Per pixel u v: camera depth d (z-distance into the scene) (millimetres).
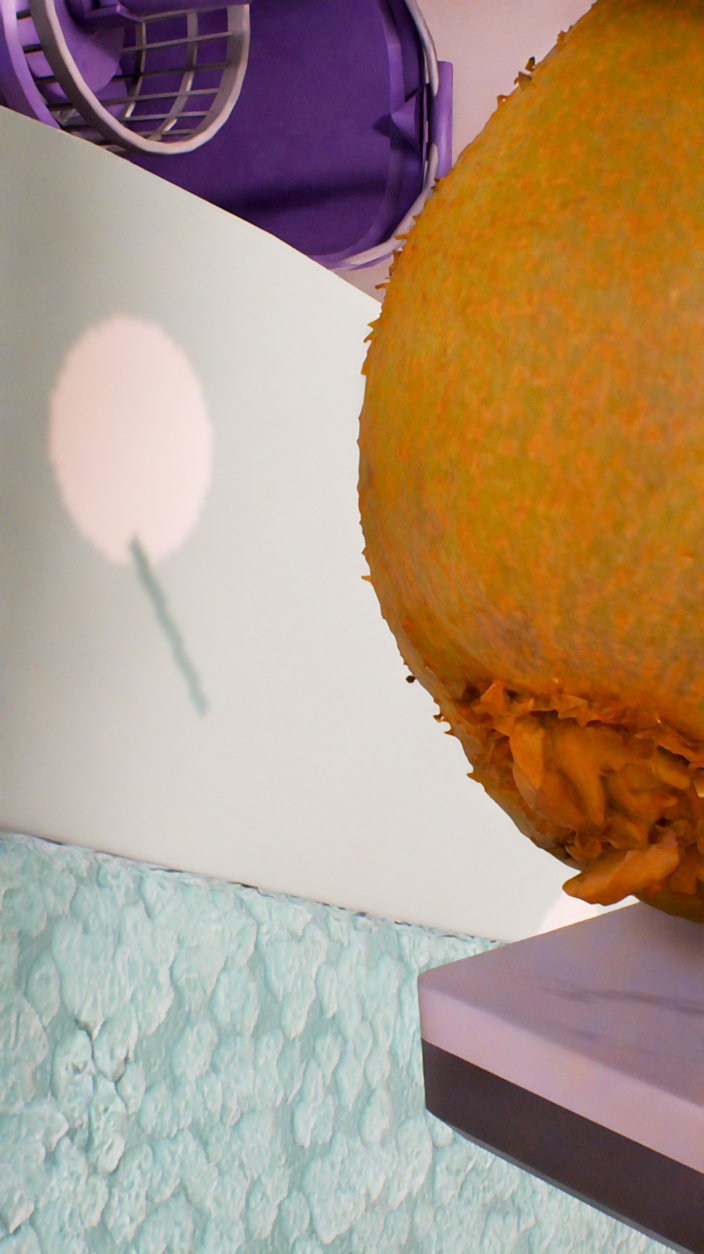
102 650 232
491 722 97
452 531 91
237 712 253
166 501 242
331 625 271
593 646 88
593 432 85
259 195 1557
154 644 240
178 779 243
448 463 90
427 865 291
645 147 89
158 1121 235
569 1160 96
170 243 244
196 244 248
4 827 218
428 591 95
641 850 96
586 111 92
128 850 235
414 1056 283
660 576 85
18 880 216
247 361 256
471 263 91
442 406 91
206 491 249
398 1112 279
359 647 277
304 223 1523
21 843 218
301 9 1523
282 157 1554
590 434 85
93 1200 224
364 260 1435
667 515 84
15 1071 213
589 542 86
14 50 1140
